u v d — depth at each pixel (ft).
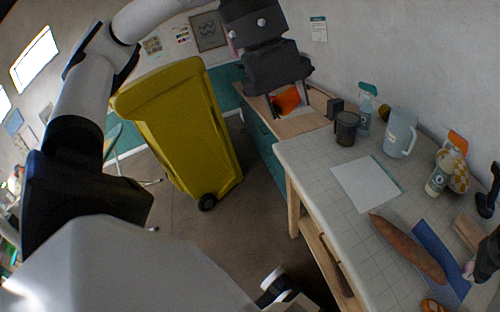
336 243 1.330
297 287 2.841
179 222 5.453
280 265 3.818
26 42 3.164
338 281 2.482
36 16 2.677
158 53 7.160
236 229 4.872
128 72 0.846
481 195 0.778
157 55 7.206
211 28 7.086
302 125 3.338
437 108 1.559
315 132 2.544
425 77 1.573
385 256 1.067
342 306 2.131
